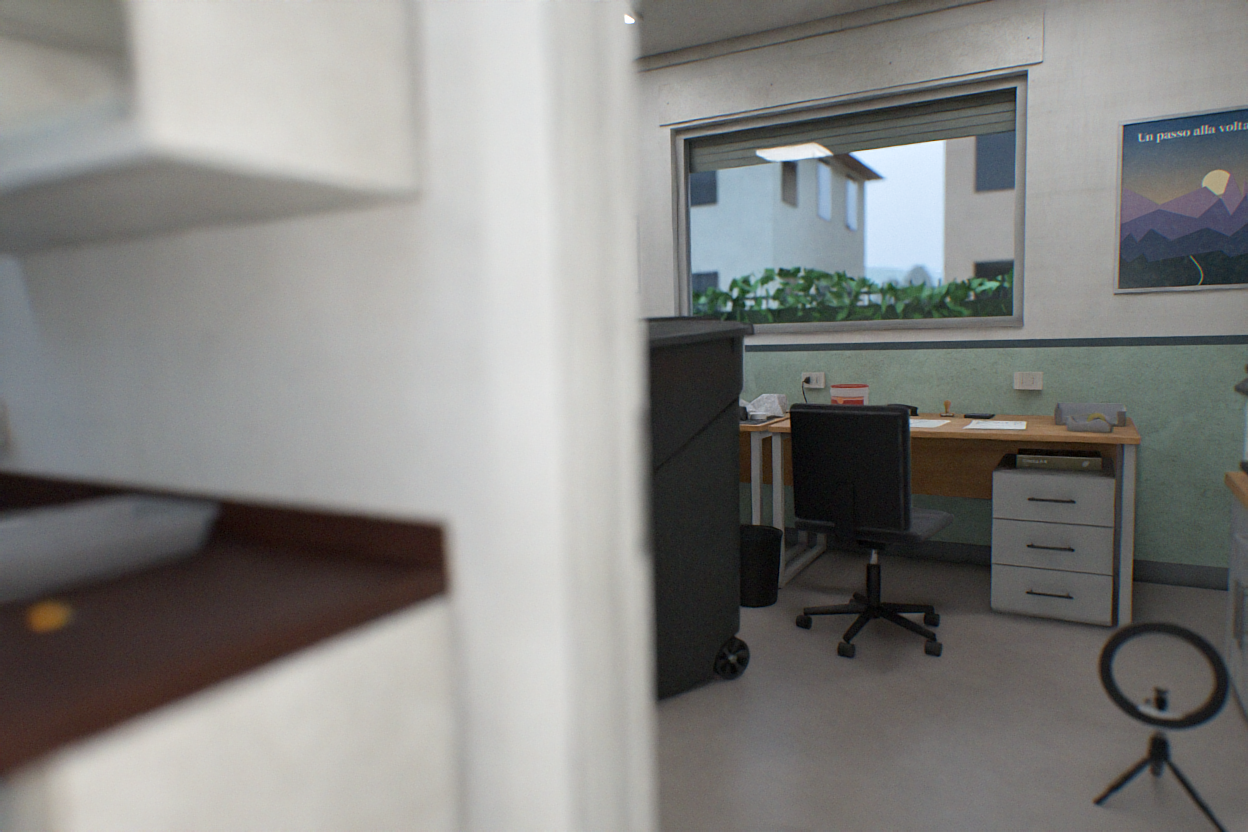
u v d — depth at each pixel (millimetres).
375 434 960
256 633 697
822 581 3762
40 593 830
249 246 1037
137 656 652
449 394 899
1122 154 3515
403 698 843
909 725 2368
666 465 2460
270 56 713
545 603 847
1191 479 3510
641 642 963
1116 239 3550
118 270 1181
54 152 700
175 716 631
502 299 836
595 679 873
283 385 1031
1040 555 3149
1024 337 3771
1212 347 3430
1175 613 3225
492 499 883
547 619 847
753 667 2810
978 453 3761
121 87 891
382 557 935
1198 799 1865
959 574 3814
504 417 850
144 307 1159
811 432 2856
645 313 4716
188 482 1148
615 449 895
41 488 1289
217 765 663
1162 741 1923
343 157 785
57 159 699
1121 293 3570
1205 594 3441
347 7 785
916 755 2199
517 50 799
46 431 1321
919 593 3553
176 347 1131
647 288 4694
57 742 558
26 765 542
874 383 4122
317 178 762
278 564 917
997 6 3697
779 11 3943
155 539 926
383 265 928
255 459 1071
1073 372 3688
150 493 1145
